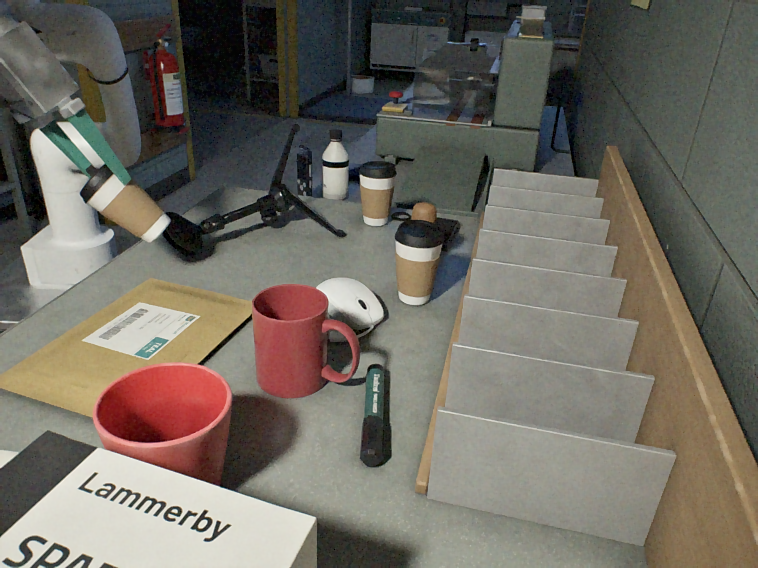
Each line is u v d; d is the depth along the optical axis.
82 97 2.767
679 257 0.659
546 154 1.784
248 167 3.983
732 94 0.571
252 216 1.098
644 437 0.539
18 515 0.340
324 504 0.520
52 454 0.383
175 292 0.803
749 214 0.489
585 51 2.113
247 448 0.576
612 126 1.261
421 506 0.522
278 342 0.611
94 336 0.700
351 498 0.527
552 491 0.492
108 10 2.757
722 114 0.590
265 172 3.904
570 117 2.315
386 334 0.764
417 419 0.623
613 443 0.457
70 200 1.039
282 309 0.679
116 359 0.664
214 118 5.162
